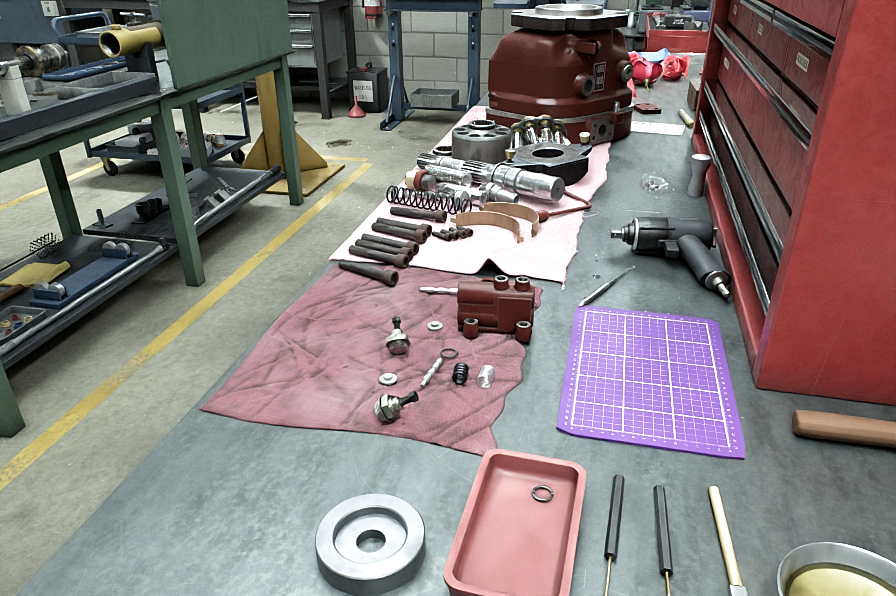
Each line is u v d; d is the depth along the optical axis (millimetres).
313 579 524
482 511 580
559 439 667
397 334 787
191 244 2851
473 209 1221
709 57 1503
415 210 1174
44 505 1814
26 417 2147
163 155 2665
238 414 700
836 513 580
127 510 588
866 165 608
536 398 727
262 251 3265
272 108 3978
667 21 2960
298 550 549
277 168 3691
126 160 4615
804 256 659
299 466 636
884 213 623
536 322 869
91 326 2647
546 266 1008
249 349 817
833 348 695
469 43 5109
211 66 2810
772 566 532
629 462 638
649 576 525
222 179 3603
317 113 5800
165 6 2491
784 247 684
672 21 2956
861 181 615
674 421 686
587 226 1153
